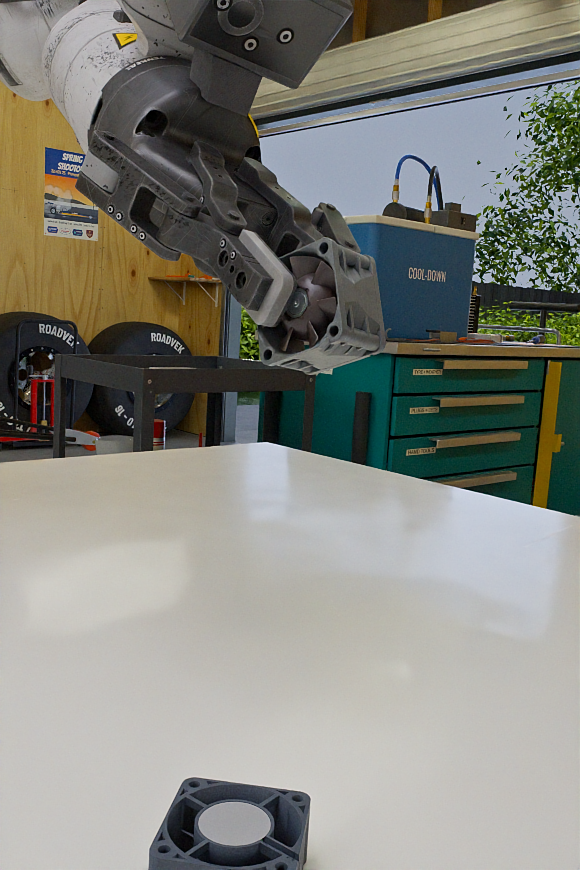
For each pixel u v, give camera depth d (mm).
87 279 6171
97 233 6167
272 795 252
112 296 6326
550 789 302
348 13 365
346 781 299
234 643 416
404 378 2318
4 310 5796
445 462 2498
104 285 6269
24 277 5854
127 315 6435
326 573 538
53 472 799
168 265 6609
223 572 527
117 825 266
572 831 277
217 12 345
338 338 297
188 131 383
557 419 2878
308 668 392
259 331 323
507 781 305
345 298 302
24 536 580
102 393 5907
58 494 711
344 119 5145
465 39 4163
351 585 517
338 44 5351
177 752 311
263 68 376
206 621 443
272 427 2646
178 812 247
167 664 387
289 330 315
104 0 464
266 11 351
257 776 299
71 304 6117
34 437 4069
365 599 493
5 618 431
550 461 2798
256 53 368
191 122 380
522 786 302
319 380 2516
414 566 565
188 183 350
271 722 338
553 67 4168
